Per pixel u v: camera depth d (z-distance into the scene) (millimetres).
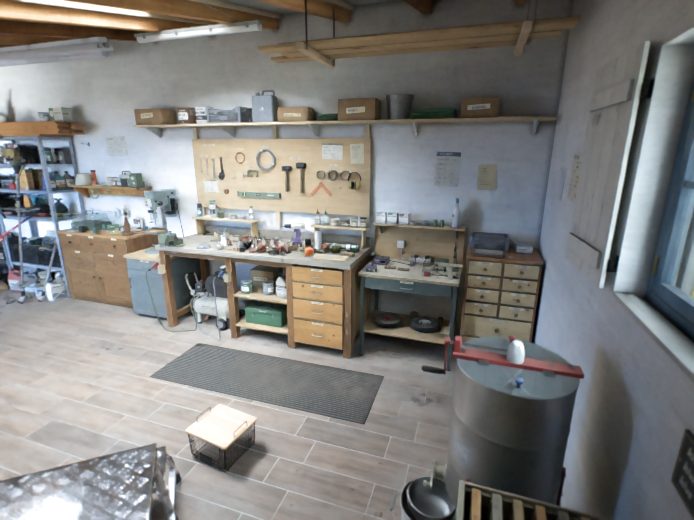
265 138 3894
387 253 3755
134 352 3543
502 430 1300
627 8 1664
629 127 1381
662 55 1299
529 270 2953
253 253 3511
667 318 1306
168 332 3940
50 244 5044
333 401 2858
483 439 1350
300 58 3024
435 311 3776
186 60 3958
